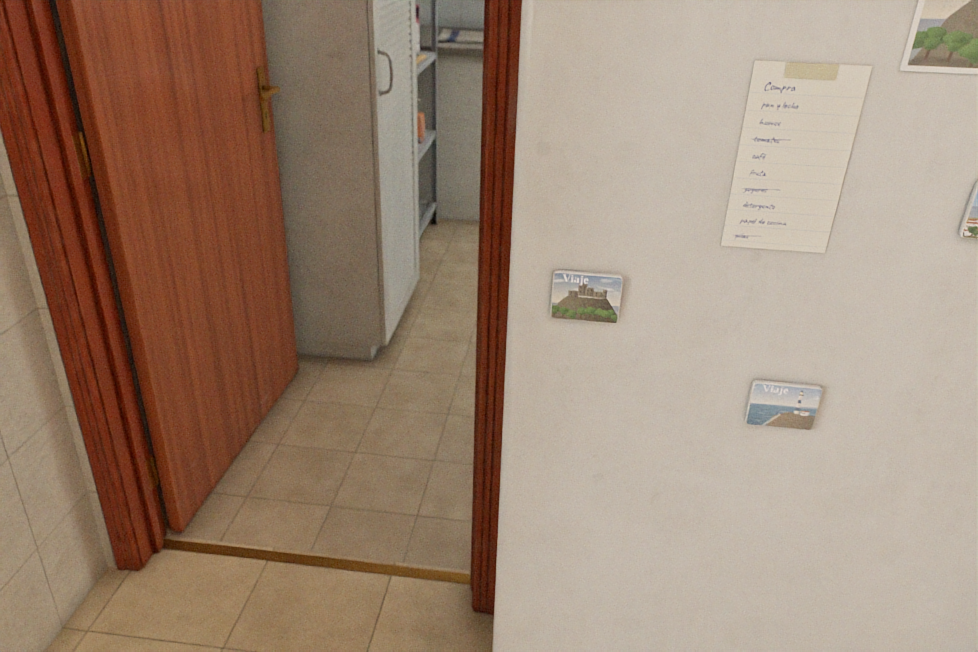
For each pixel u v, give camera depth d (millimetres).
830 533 843
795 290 720
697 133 666
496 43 1306
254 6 2240
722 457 816
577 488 859
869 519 828
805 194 677
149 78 1773
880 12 607
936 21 603
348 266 2775
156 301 1892
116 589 1970
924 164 655
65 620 1874
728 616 918
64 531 1839
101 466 1869
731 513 848
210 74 2036
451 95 3969
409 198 3113
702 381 777
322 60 2450
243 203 2294
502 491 878
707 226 703
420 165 4161
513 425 831
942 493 802
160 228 1877
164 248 1903
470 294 3476
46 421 1739
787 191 677
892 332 727
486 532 1810
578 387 798
